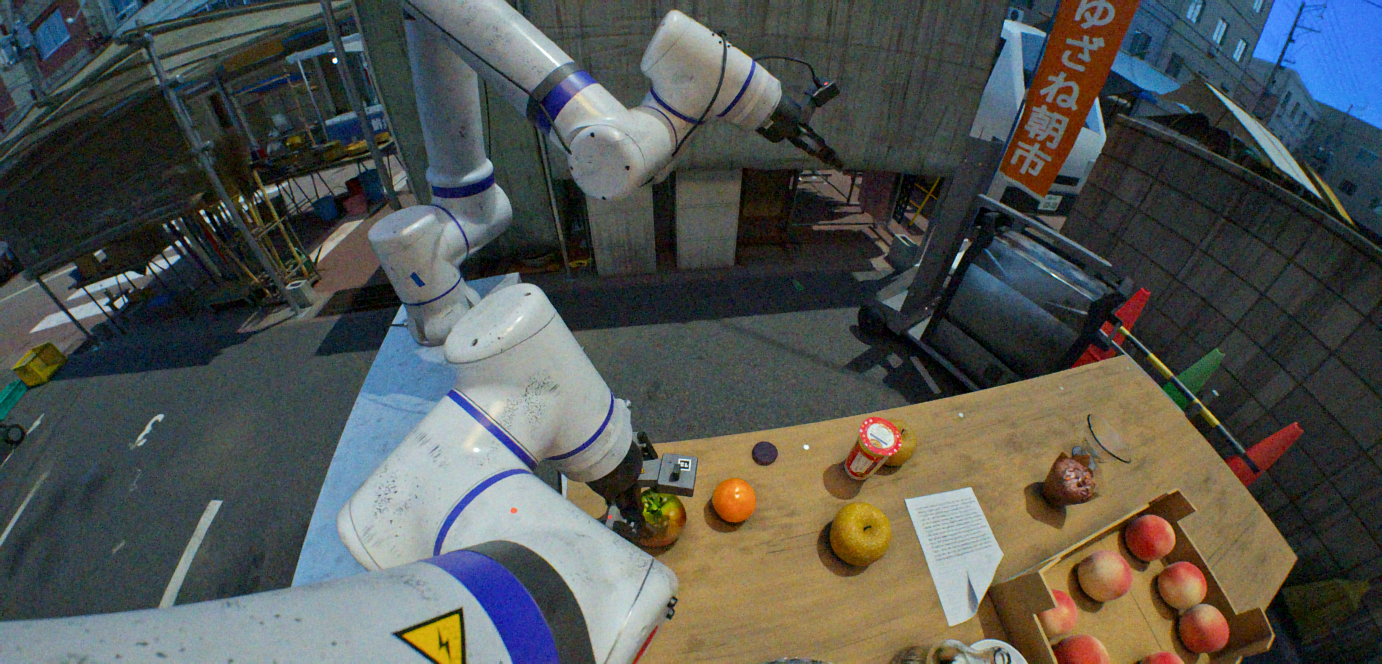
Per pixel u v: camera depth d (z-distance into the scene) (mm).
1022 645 346
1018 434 632
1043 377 743
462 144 676
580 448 327
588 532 214
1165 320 1312
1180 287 1217
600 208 2109
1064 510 501
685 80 456
